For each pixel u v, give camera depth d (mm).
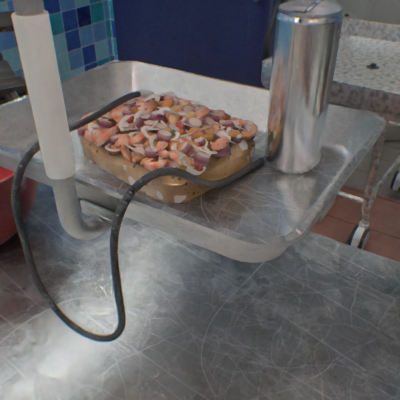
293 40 409
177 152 430
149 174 373
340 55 2226
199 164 431
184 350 585
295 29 403
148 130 457
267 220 420
